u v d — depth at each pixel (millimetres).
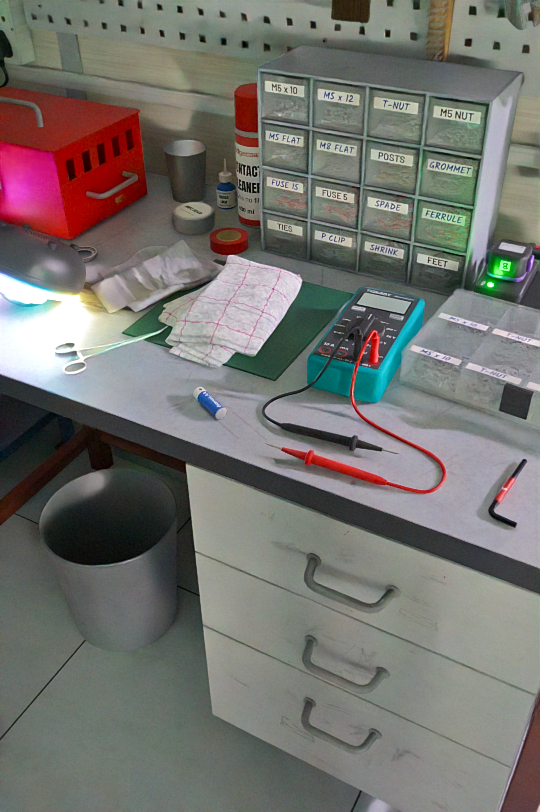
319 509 786
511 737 901
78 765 1354
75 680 1484
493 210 1069
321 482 777
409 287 1084
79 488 1526
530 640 797
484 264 1121
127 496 1571
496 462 799
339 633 950
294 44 1152
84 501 1547
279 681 1081
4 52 1370
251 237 1210
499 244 997
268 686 1103
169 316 995
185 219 1201
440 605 834
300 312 1028
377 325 912
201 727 1407
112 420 870
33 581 1671
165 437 841
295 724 1126
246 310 980
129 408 873
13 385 926
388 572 845
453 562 792
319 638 977
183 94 1290
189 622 1586
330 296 1060
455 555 729
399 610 871
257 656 1073
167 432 840
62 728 1408
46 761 1360
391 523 747
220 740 1388
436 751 990
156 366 937
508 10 951
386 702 984
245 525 921
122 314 1032
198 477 914
